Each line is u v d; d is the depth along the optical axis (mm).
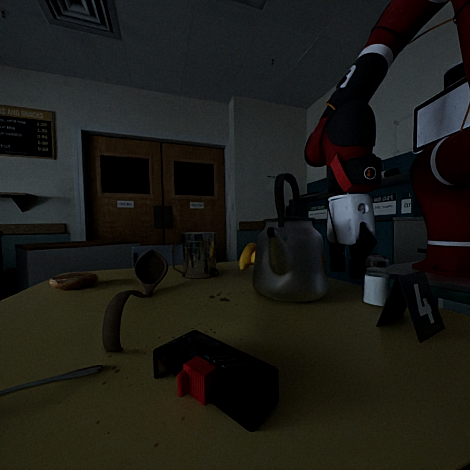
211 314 331
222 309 351
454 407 155
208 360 177
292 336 260
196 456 124
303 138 3262
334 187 434
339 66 2408
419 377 186
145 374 196
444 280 529
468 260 575
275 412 153
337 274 2094
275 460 122
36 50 2124
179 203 3008
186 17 1820
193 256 569
